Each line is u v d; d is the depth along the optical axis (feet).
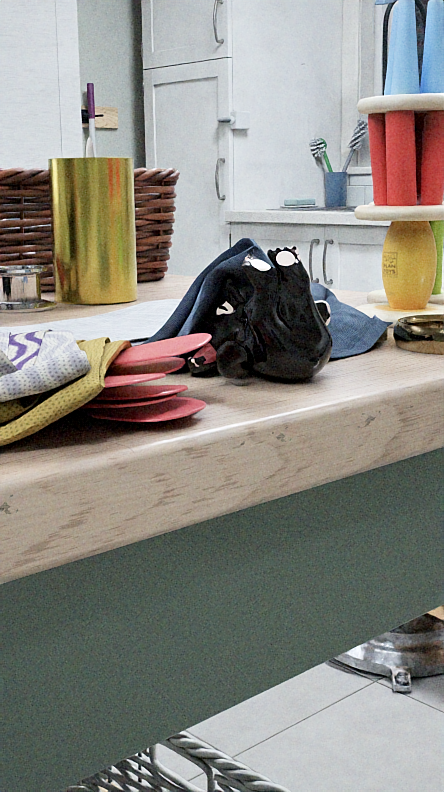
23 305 2.708
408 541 2.010
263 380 1.727
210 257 11.987
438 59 2.267
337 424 1.551
